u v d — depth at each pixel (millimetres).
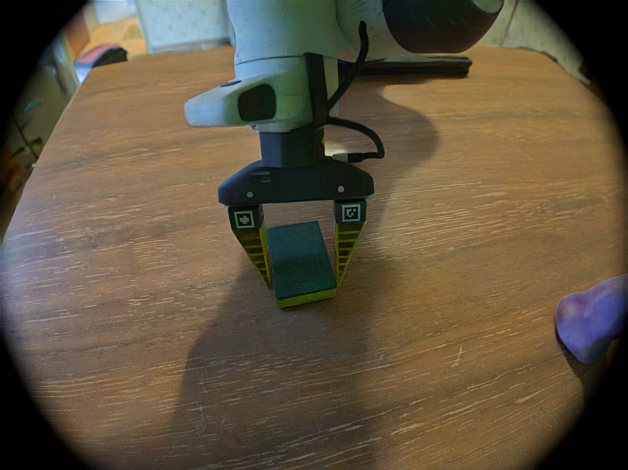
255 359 297
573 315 304
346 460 245
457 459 245
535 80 797
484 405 275
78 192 428
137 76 671
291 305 330
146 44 2846
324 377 290
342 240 299
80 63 1747
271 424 262
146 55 2891
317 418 267
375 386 286
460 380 291
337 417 268
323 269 328
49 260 352
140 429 249
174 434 250
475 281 364
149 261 361
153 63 718
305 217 416
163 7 2617
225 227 399
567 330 305
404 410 273
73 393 260
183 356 295
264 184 261
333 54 215
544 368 297
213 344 304
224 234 391
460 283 362
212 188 442
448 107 631
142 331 307
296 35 192
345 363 299
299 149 239
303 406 273
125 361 286
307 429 260
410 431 261
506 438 255
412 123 578
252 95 186
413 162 502
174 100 598
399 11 171
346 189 266
